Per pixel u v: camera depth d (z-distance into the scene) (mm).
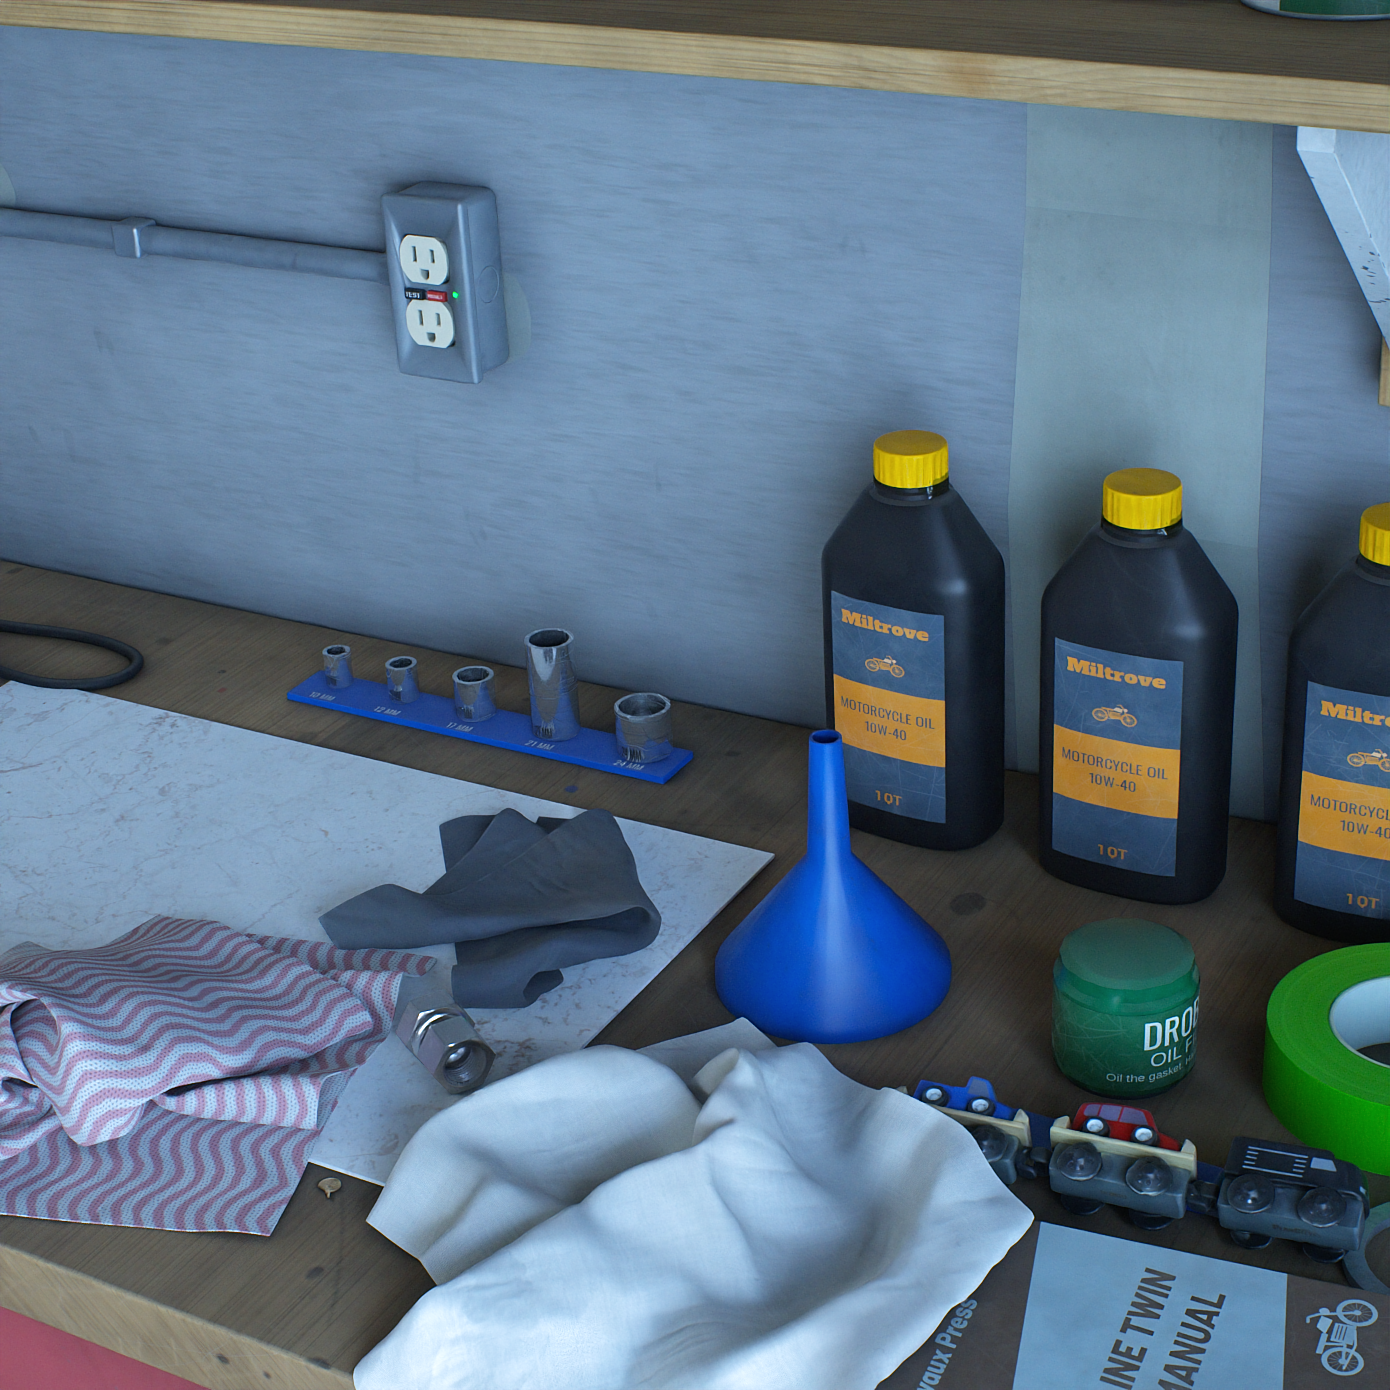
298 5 1188
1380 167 1081
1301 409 1312
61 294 1714
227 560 1741
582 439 1549
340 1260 1119
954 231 1367
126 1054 1186
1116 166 1305
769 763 1510
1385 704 1235
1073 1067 1197
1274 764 1407
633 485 1544
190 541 1751
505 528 1608
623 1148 1151
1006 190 1342
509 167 1491
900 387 1424
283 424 1664
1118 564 1282
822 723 1549
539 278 1514
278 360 1643
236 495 1711
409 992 1304
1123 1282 1047
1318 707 1254
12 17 1275
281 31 1196
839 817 1251
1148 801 1319
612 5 1149
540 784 1501
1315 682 1250
